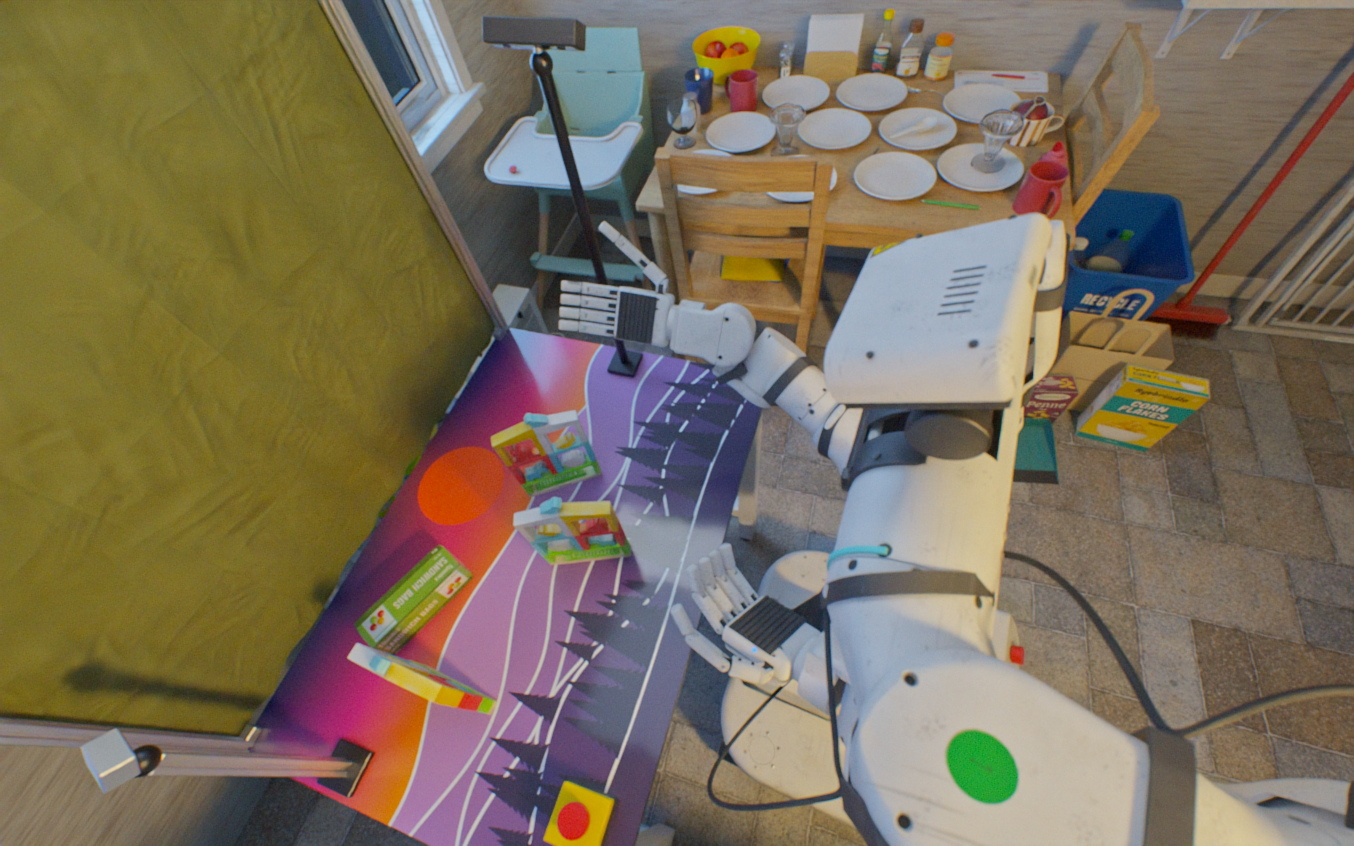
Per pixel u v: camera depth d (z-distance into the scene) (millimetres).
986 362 268
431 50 1651
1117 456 1760
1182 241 1678
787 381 781
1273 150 1635
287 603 884
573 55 1833
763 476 1869
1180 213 1738
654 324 833
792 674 589
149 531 678
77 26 524
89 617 638
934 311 298
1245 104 1565
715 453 1025
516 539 980
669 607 885
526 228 2246
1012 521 1690
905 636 309
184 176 634
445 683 750
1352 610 1460
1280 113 1559
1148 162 1755
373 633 855
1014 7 1536
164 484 681
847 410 747
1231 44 1467
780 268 1726
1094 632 1504
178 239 639
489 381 1184
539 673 855
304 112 745
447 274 1065
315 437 869
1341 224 1666
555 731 810
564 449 930
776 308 1659
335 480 932
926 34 1645
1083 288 1717
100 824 1156
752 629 618
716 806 1397
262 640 863
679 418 1076
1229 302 2019
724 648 1594
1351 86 1389
